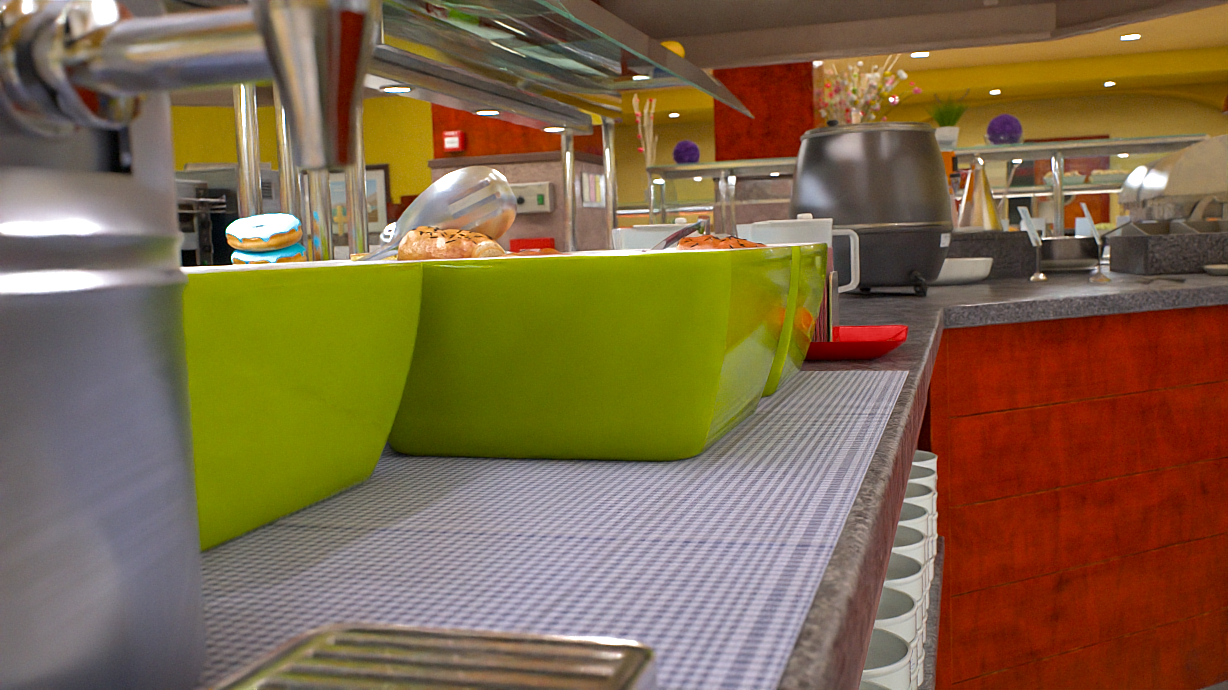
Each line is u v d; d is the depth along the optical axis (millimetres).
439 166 5401
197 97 6424
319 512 560
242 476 491
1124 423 2300
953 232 3087
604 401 645
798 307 900
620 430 649
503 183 859
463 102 2130
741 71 8096
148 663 298
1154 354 2331
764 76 8052
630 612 388
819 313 1184
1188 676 2439
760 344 745
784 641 353
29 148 268
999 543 2156
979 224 3238
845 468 616
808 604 388
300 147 245
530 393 657
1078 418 2237
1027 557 2193
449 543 490
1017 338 2148
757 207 8139
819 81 8287
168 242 318
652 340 624
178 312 329
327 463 565
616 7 5685
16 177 258
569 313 635
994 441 2135
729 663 336
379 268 581
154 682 300
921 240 2320
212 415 458
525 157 5270
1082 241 3231
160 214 314
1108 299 2214
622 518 524
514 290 642
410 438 694
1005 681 2184
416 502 574
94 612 278
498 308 647
